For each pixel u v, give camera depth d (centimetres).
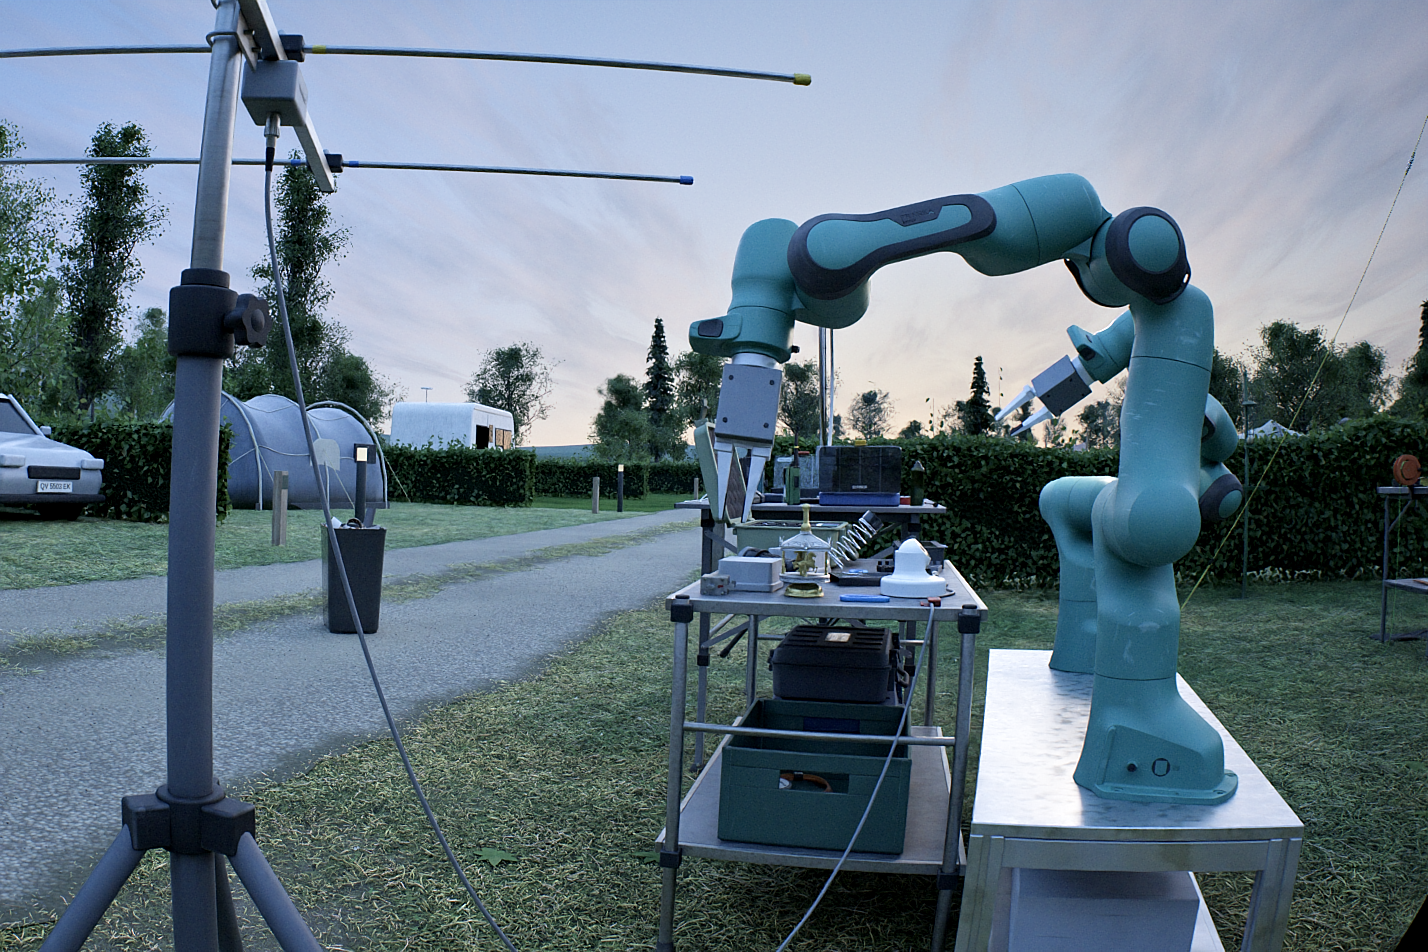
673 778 145.5
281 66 80.1
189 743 67.1
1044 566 590.0
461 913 159.4
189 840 65.4
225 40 73.1
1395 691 245.1
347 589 84.1
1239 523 543.6
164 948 135.5
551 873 179.1
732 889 168.1
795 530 200.2
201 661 68.3
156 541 852.8
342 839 192.6
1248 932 80.1
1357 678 273.5
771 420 115.3
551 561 857.7
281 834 192.6
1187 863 83.6
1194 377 102.3
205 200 71.8
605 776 243.4
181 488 69.0
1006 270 113.3
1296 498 528.6
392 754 258.2
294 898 159.8
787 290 119.8
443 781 233.5
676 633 148.3
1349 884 126.1
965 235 107.7
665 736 282.0
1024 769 113.1
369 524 484.5
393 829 200.5
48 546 730.1
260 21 72.9
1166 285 101.1
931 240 108.0
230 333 70.8
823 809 141.2
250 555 778.8
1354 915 115.7
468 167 118.3
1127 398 108.8
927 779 173.6
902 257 109.0
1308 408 4646.9
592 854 189.5
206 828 65.6
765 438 114.9
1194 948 97.6
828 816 140.7
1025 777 109.7
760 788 145.3
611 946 145.4
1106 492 111.6
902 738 134.3
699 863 183.8
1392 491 320.8
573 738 279.3
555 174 119.2
